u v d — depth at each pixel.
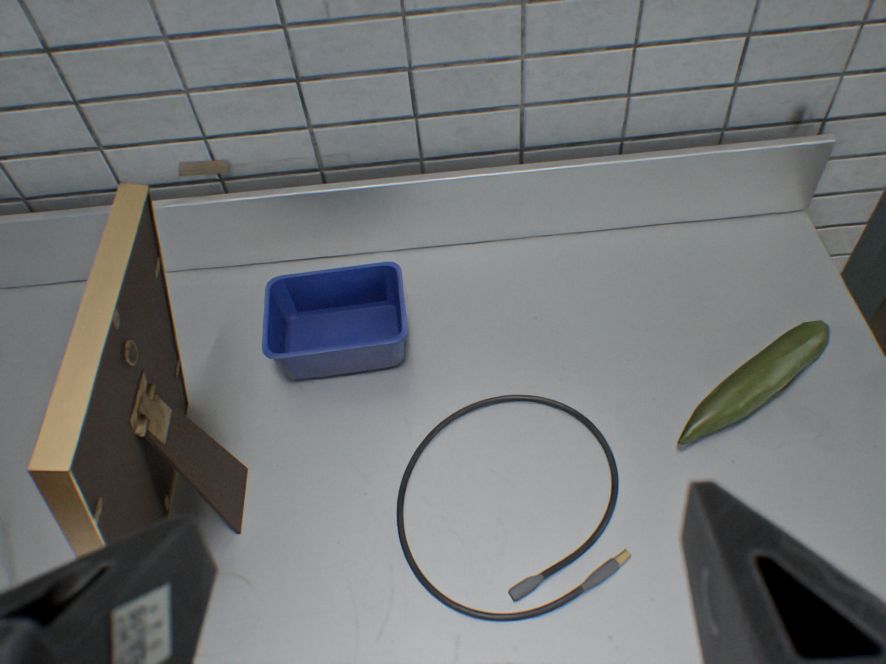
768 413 0.623
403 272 0.756
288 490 0.610
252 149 0.701
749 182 0.732
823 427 0.611
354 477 0.613
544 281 0.734
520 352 0.681
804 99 0.697
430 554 0.567
